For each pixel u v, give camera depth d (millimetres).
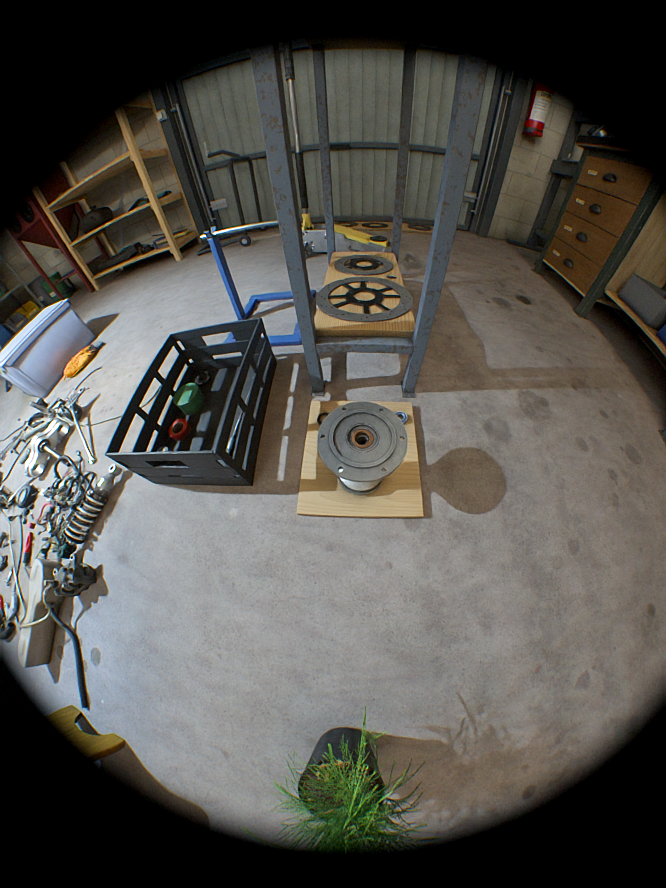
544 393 637
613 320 968
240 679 317
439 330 781
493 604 377
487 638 345
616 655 273
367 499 477
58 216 902
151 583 396
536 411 602
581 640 310
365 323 506
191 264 1349
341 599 399
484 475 512
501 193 1258
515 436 561
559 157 831
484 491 493
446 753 238
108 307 1173
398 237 706
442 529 458
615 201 499
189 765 209
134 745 208
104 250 1477
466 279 1028
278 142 180
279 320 830
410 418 571
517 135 839
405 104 328
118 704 249
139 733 225
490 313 859
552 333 815
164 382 550
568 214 787
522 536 438
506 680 298
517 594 380
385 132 1023
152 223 1423
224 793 187
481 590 393
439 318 821
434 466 527
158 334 864
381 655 346
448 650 342
